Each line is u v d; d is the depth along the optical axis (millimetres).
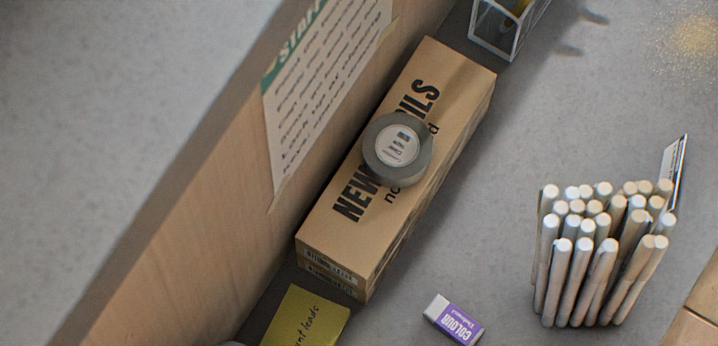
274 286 1226
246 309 1199
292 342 1206
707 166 1245
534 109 1258
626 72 1265
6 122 779
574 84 1263
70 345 787
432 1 1195
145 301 928
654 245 1074
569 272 1117
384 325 1218
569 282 1132
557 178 1244
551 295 1150
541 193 1099
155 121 778
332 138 1142
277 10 793
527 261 1229
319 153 1131
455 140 1181
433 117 1185
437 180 1210
